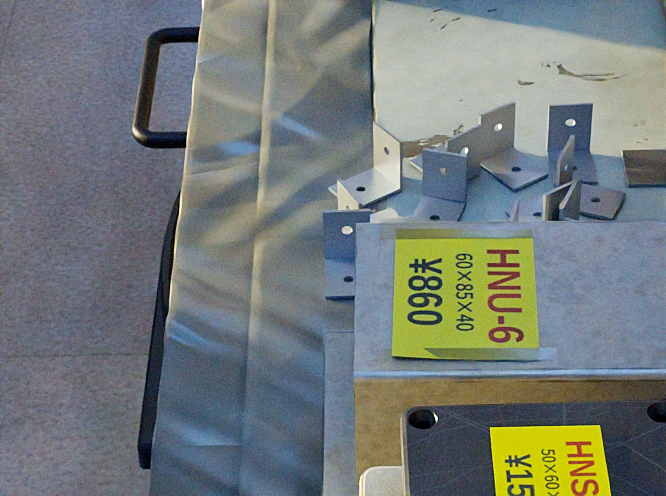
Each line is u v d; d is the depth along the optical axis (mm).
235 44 727
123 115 2004
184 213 645
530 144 668
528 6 740
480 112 684
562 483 385
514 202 608
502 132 656
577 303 468
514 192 646
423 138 671
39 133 1981
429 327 460
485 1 743
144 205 1881
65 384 1678
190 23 2146
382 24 731
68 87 2048
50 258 1817
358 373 449
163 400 573
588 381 449
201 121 687
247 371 581
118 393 1668
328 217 606
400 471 423
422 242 487
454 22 732
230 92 701
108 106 2018
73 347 1716
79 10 2171
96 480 1585
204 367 583
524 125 677
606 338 457
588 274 476
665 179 648
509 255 482
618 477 388
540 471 388
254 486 539
